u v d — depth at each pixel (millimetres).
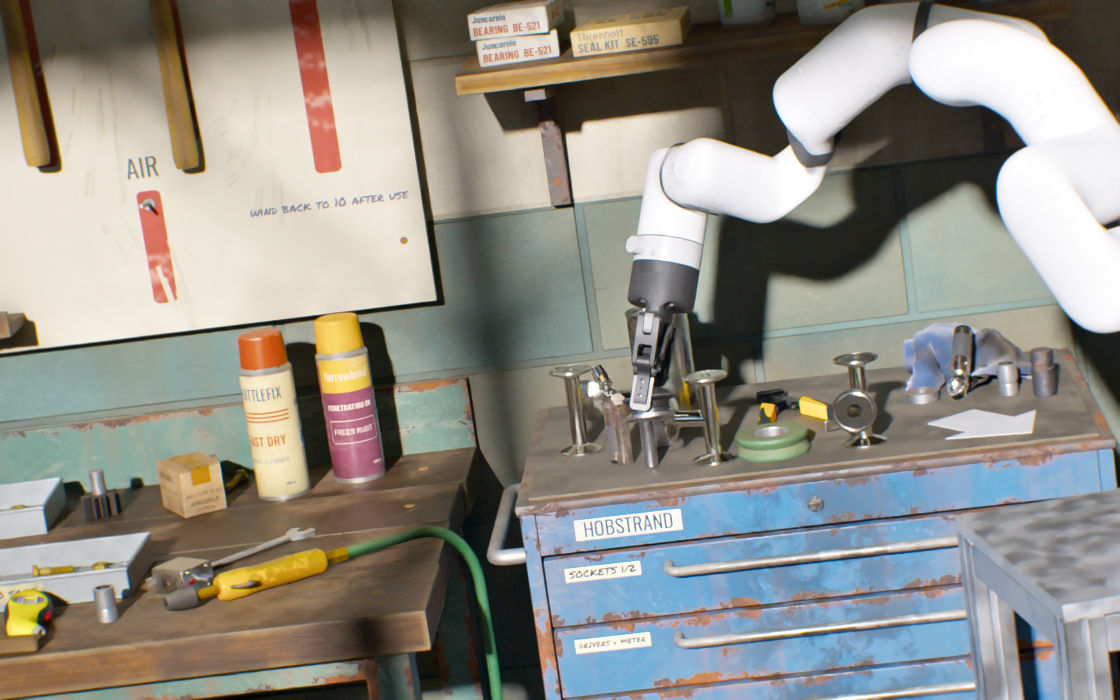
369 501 3627
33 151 3698
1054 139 2899
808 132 3150
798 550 3347
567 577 3368
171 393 3847
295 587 3309
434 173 3767
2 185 3759
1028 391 3533
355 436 3709
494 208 3775
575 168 3756
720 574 3358
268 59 3704
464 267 3790
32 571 3465
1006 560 2933
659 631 3377
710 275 3776
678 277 3288
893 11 3086
